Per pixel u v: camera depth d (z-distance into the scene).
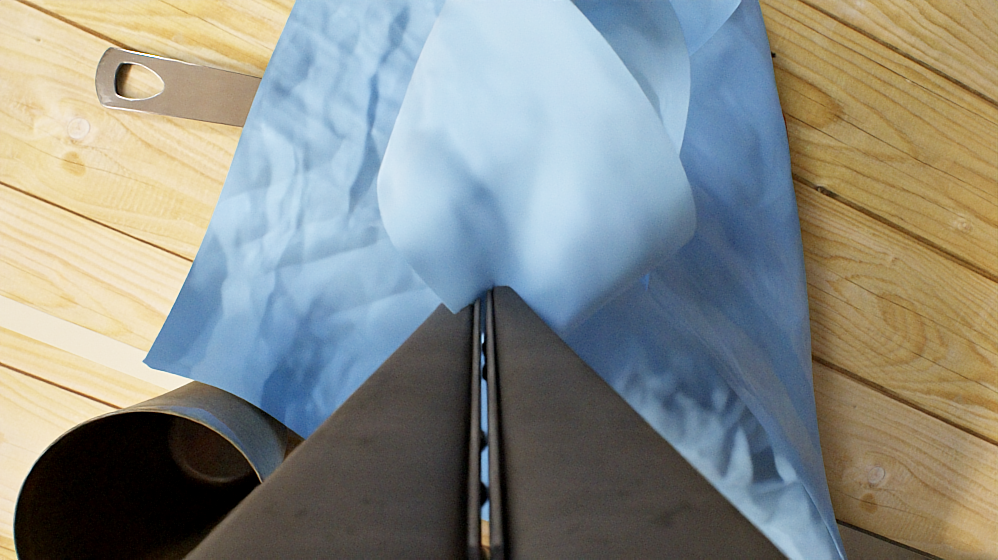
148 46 0.319
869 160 0.362
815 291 0.367
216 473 0.336
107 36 0.317
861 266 0.368
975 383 0.383
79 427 0.236
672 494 0.074
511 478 0.080
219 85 0.315
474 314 0.127
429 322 0.120
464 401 0.097
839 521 0.377
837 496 0.381
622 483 0.076
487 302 0.132
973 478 0.389
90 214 0.324
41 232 0.323
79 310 0.328
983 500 0.391
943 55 0.361
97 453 0.274
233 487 0.335
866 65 0.357
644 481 0.076
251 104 0.316
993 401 0.385
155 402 0.253
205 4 0.320
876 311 0.372
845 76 0.356
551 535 0.069
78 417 0.333
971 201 0.371
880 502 0.384
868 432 0.379
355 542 0.067
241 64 0.325
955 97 0.364
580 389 0.097
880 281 0.370
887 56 0.358
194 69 0.314
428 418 0.089
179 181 0.327
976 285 0.376
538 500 0.074
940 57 0.361
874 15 0.355
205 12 0.321
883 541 0.373
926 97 0.362
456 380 0.101
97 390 0.333
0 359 0.327
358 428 0.087
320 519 0.070
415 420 0.089
